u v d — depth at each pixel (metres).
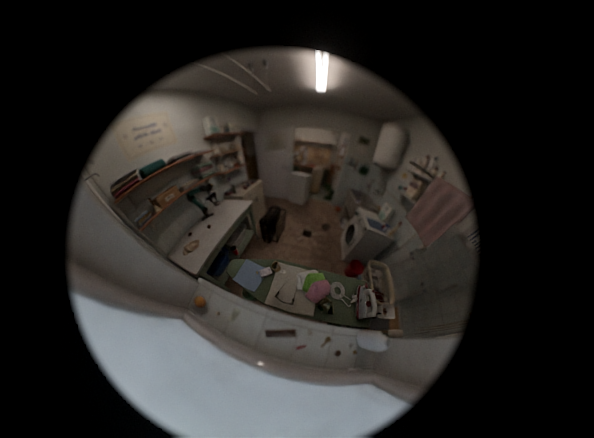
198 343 0.213
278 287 0.666
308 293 0.592
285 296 0.630
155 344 0.101
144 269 0.210
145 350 0.070
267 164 2.328
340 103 0.592
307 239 2.058
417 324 0.351
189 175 0.906
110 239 0.094
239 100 0.701
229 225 1.131
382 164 0.816
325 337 0.326
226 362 0.190
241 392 0.102
